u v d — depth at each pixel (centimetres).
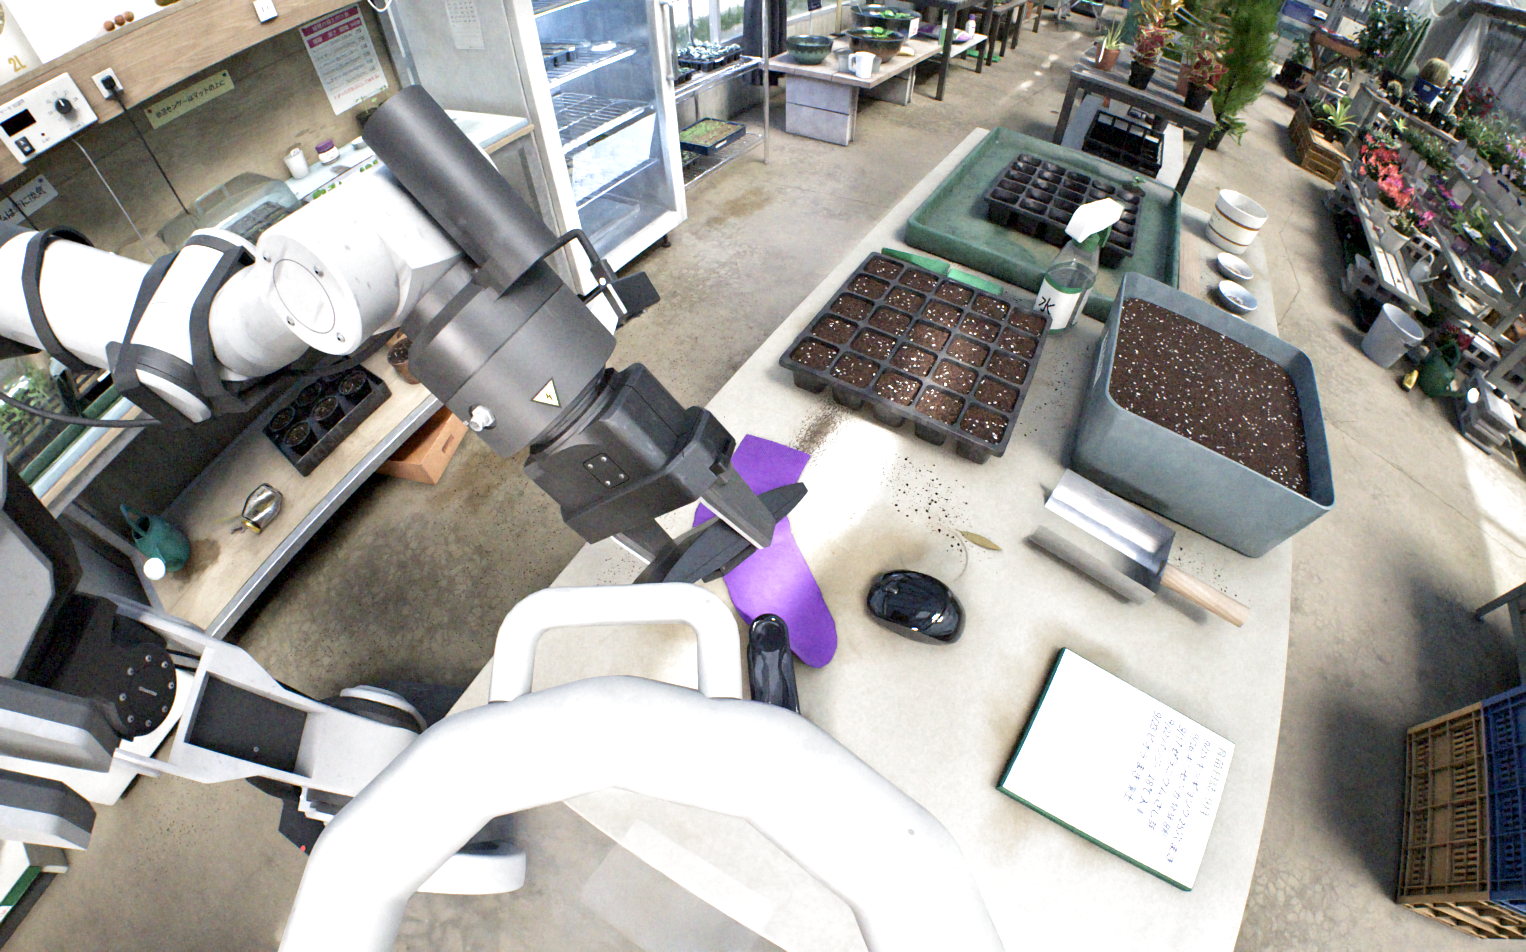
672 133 187.1
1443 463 172.9
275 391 158.6
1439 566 143.9
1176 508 59.8
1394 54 304.7
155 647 42.2
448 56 132.8
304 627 131.4
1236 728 47.4
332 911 10.1
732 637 15.6
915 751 47.9
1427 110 289.9
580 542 150.1
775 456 65.8
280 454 138.7
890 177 270.9
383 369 158.1
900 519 61.7
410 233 21.0
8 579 24.3
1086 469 63.3
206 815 98.7
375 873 11.1
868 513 62.1
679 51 227.2
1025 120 337.3
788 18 313.8
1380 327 200.8
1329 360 206.4
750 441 67.3
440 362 23.4
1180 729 46.7
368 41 123.4
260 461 137.1
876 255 81.7
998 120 332.5
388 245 20.1
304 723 57.4
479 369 23.9
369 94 133.2
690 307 206.1
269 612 133.0
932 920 11.0
